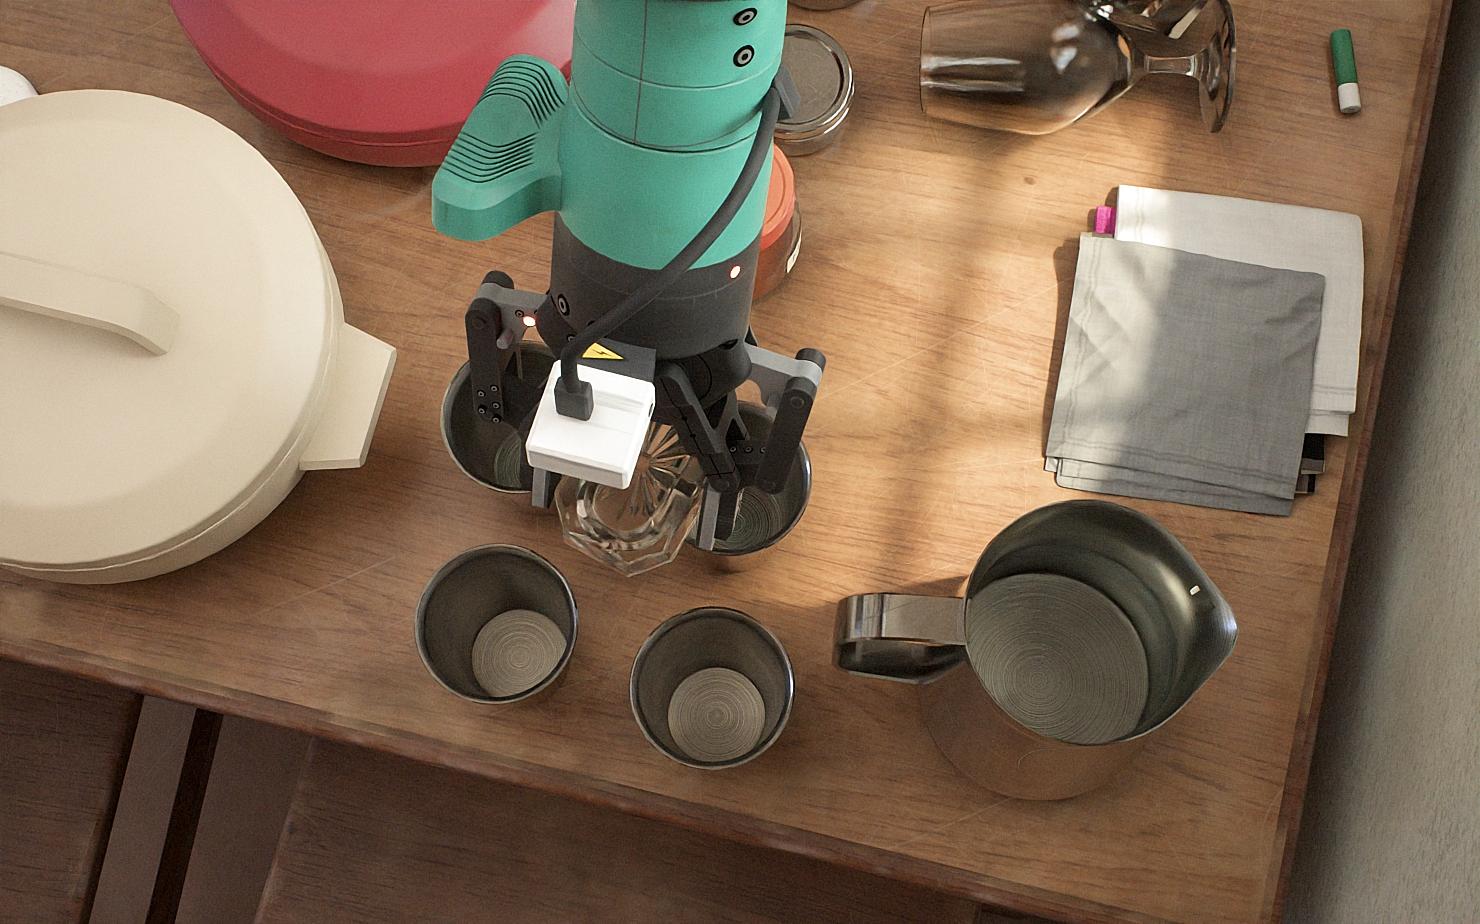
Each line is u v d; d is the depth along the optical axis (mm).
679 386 802
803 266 1096
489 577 995
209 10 1027
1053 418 1069
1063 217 1102
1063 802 1030
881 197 1105
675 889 1315
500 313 817
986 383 1081
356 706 1042
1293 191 1105
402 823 1325
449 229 739
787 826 1028
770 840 1027
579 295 764
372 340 1013
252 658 1048
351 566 1059
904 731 1038
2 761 1335
